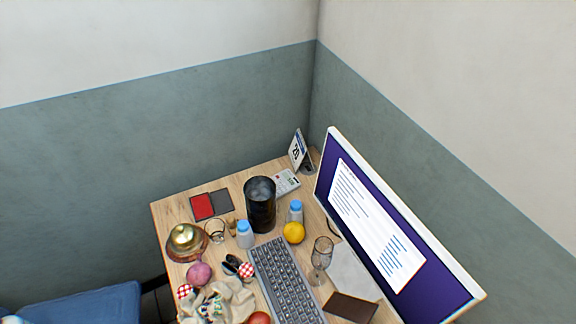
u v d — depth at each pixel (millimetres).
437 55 661
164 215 1107
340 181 841
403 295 729
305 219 1115
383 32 779
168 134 1049
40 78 763
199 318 813
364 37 849
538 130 531
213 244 1038
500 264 692
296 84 1168
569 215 531
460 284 562
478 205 693
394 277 741
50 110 823
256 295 931
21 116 800
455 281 571
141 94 911
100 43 773
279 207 1146
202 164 1218
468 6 569
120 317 1125
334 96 1089
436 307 637
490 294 747
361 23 841
